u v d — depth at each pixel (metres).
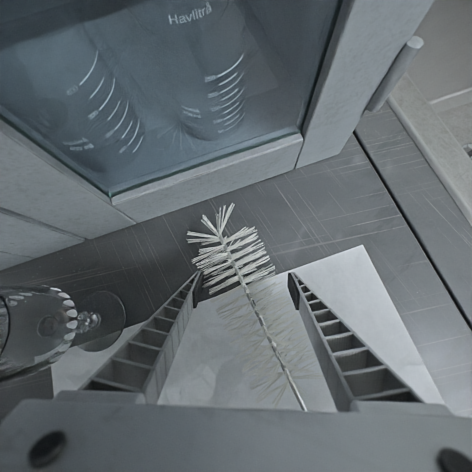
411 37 0.137
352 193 0.237
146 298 0.221
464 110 0.505
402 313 0.204
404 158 0.244
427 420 0.053
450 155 0.239
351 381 0.087
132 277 0.227
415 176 0.238
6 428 0.052
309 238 0.227
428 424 0.052
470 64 0.448
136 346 0.103
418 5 0.119
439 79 0.458
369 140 0.252
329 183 0.242
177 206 0.234
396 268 0.215
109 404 0.057
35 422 0.053
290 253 0.224
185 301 0.137
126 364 0.093
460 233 0.220
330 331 0.118
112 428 0.052
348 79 0.150
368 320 0.204
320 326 0.115
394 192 0.235
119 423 0.053
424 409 0.071
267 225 0.233
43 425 0.052
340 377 0.085
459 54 0.413
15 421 0.053
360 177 0.241
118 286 0.226
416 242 0.220
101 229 0.225
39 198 0.156
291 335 0.187
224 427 0.052
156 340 0.112
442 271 0.212
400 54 0.143
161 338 0.111
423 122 0.251
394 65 0.149
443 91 0.499
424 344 0.197
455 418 0.053
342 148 0.252
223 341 0.206
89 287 0.227
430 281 0.210
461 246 0.217
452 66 0.436
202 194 0.228
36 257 0.234
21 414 0.055
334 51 0.129
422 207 0.229
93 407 0.056
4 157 0.120
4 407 0.203
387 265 0.216
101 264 0.233
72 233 0.222
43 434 0.051
